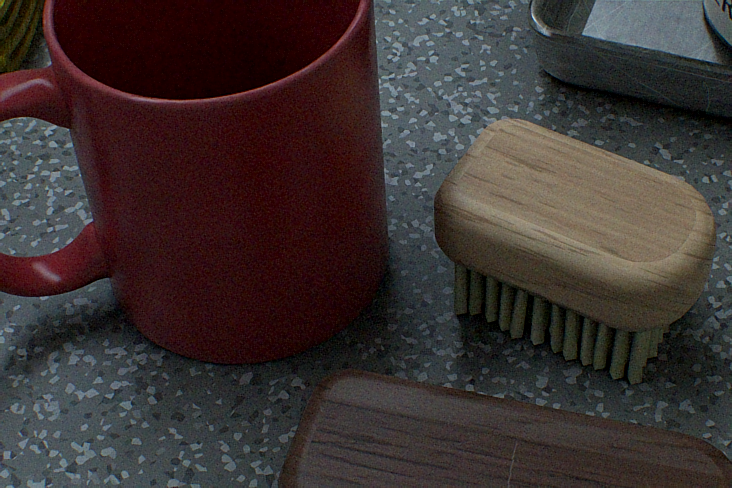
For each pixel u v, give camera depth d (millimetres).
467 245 395
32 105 365
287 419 401
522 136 405
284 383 409
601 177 394
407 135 470
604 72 466
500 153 401
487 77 487
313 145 363
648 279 373
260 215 370
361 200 393
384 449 341
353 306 416
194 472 391
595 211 386
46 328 424
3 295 433
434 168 460
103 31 401
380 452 340
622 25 495
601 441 340
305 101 351
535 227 384
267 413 402
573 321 399
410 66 491
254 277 386
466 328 419
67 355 418
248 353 409
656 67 455
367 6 361
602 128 469
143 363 415
